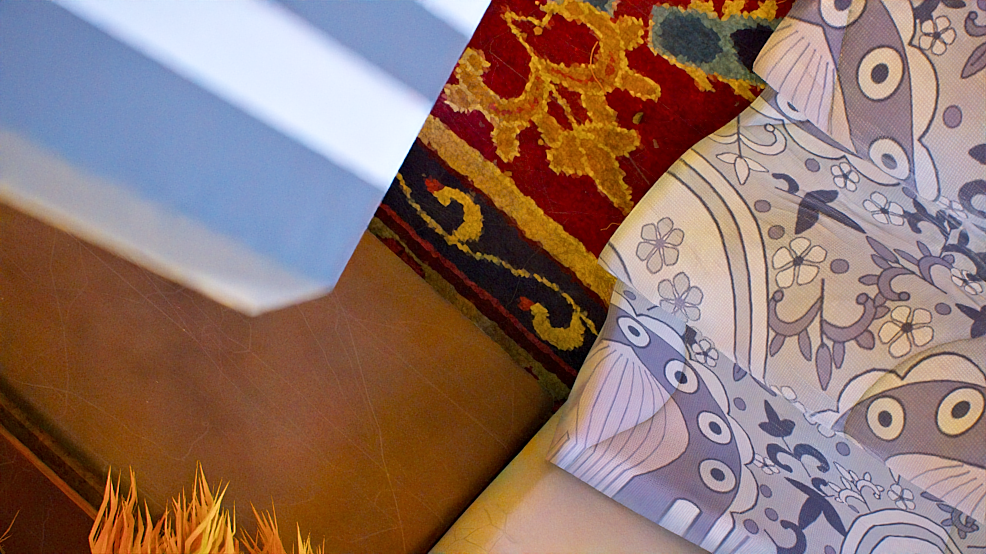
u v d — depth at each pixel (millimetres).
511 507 1139
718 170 1088
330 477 1143
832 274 1070
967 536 1146
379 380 1180
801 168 1075
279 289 93
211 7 83
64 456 1116
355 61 90
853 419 1074
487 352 1211
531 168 1204
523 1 1150
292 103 88
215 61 84
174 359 1142
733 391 1168
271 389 1154
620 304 1173
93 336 1131
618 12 1124
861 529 1169
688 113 1135
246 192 88
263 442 1139
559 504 1150
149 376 1132
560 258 1227
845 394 1071
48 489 1077
